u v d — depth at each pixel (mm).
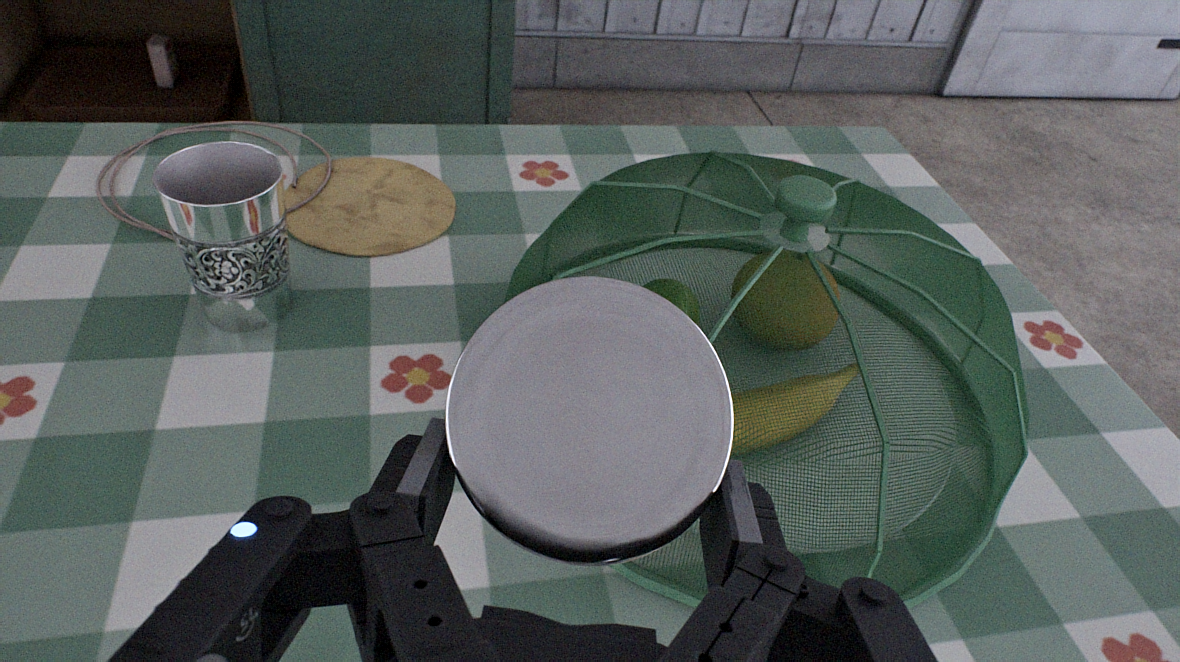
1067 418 549
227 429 465
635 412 187
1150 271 2106
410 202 652
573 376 188
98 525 410
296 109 1798
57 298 530
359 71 1767
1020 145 2588
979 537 442
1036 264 2072
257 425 469
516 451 183
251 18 1644
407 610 128
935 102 2769
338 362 514
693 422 188
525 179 702
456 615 129
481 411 184
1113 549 469
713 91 2642
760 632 135
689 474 185
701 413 188
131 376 487
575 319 191
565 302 191
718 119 2493
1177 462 528
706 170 500
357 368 512
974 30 2640
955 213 738
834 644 155
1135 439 540
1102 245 2178
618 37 2457
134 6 2125
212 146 500
